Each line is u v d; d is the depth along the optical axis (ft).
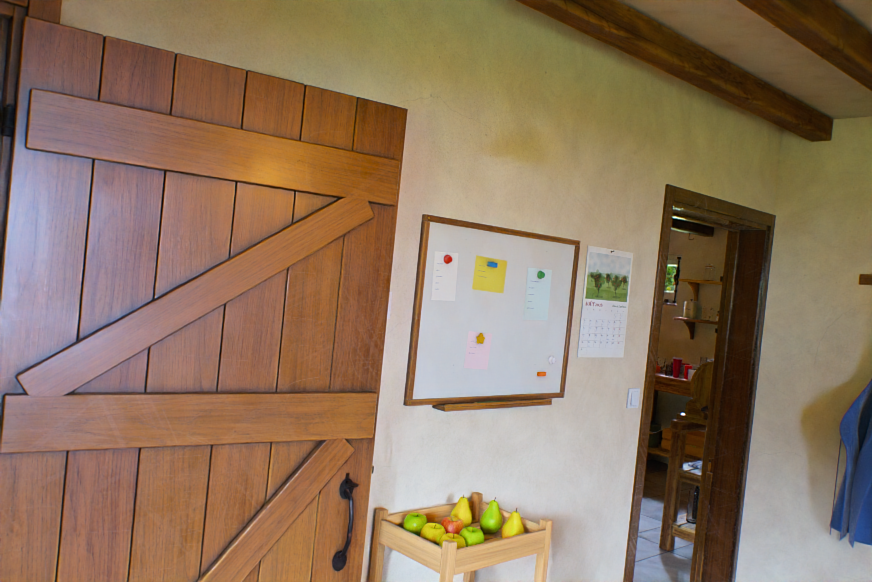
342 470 6.529
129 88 5.342
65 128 5.071
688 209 10.931
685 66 9.075
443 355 7.882
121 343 5.377
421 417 7.804
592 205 9.416
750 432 12.761
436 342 7.801
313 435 6.269
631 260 10.052
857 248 11.756
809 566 12.004
